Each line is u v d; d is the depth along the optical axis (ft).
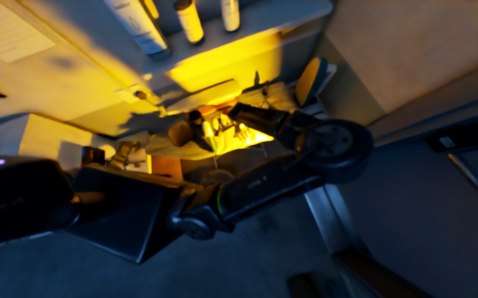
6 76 1.591
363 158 0.484
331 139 0.523
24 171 0.445
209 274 4.321
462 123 1.358
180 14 1.189
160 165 4.728
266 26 1.378
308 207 4.425
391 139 1.564
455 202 1.634
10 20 1.204
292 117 0.780
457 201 1.615
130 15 1.097
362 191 2.971
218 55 2.010
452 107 1.048
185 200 0.976
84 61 1.649
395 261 2.672
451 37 0.995
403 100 1.368
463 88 0.976
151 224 0.851
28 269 5.383
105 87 2.029
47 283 5.092
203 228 0.869
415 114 1.269
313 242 4.125
